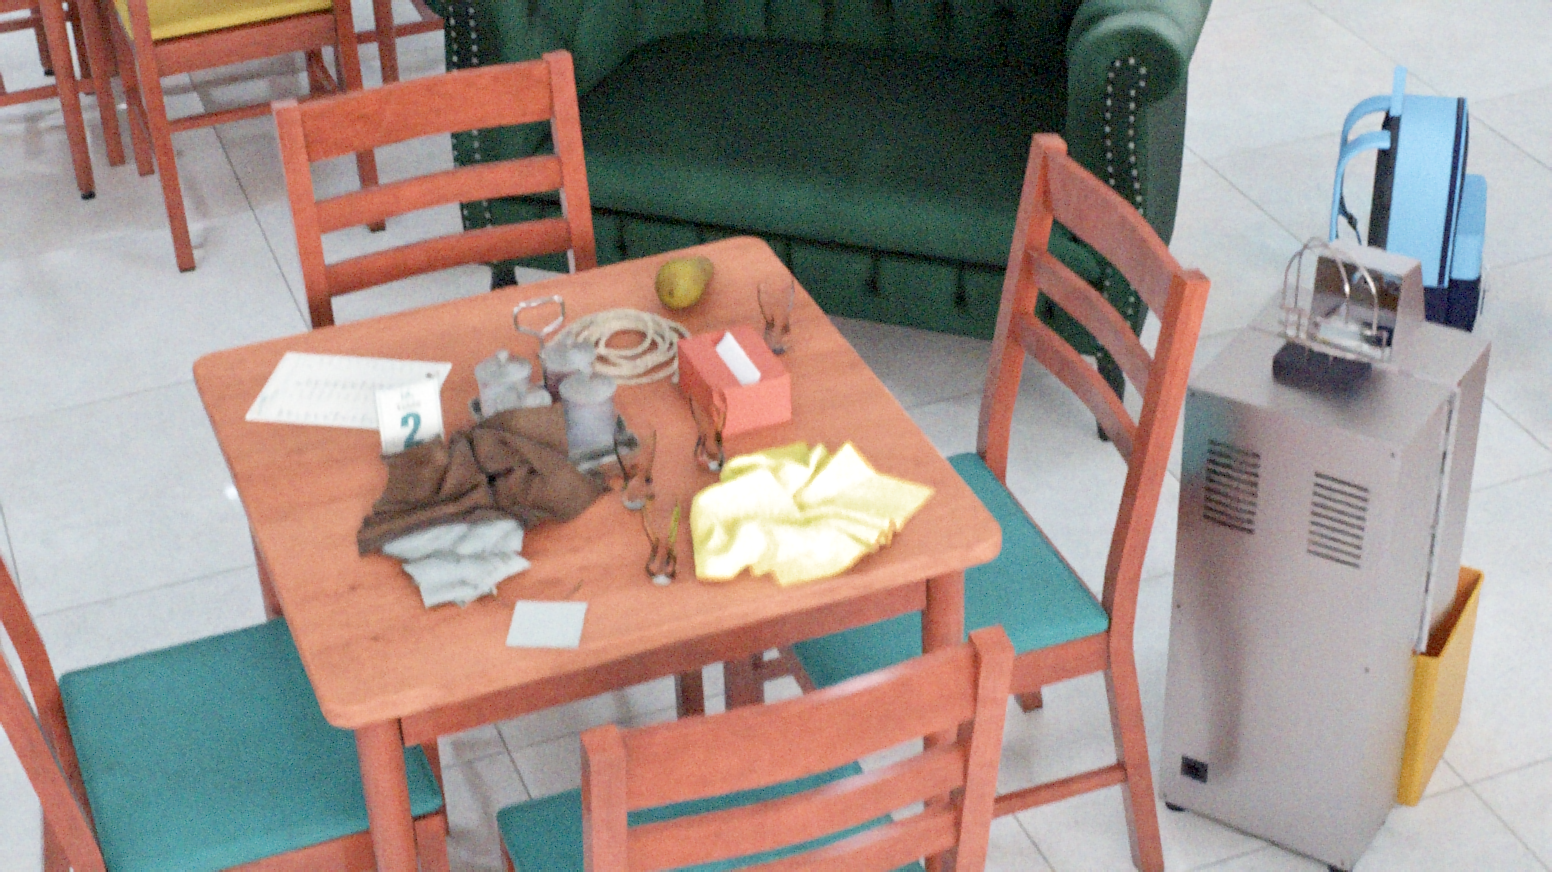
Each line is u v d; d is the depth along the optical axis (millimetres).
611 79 4541
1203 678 3332
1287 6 5723
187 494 4210
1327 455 3052
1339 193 4390
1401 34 5580
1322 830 3340
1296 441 3068
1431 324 3224
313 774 2905
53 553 4079
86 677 3069
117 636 3890
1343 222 4869
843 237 4175
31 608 3956
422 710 2622
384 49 5169
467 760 3620
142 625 3911
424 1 4232
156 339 4639
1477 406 3221
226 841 2811
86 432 4381
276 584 2716
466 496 2777
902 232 4134
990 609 3128
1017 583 3170
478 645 2611
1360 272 4707
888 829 2473
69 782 2708
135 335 4653
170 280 4822
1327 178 5022
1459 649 3456
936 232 4115
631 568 2715
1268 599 3208
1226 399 3098
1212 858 3402
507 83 3447
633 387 3021
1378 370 3136
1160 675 3733
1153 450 2994
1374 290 3039
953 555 2727
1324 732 3259
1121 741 3231
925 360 4494
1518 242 4784
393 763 2629
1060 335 4143
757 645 2747
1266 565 3184
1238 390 3108
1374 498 3043
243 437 2956
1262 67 5459
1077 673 3145
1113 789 3525
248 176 5176
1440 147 4297
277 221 5008
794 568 2704
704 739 2272
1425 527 3174
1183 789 3447
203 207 5069
